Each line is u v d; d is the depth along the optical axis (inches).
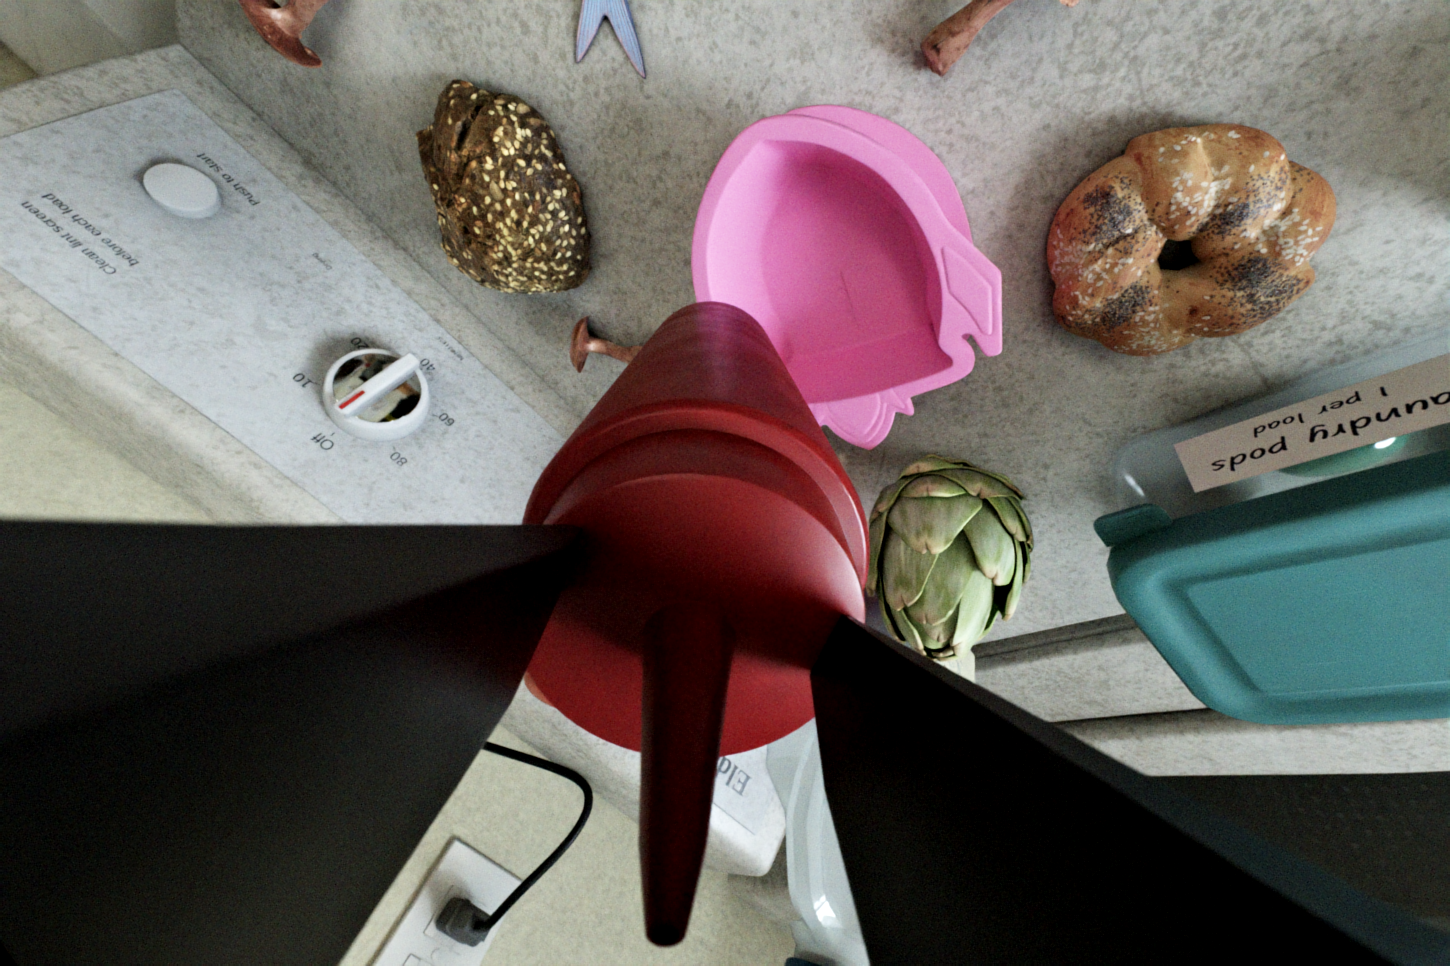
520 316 15.22
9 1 17.06
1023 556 11.24
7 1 17.09
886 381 10.64
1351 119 7.84
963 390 12.07
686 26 9.79
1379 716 9.06
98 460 15.57
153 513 15.78
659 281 13.06
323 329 13.71
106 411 11.98
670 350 4.60
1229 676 9.73
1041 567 14.22
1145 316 9.04
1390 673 8.58
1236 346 9.85
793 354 12.70
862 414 10.94
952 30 8.10
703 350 4.41
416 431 14.23
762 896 17.46
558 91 11.22
